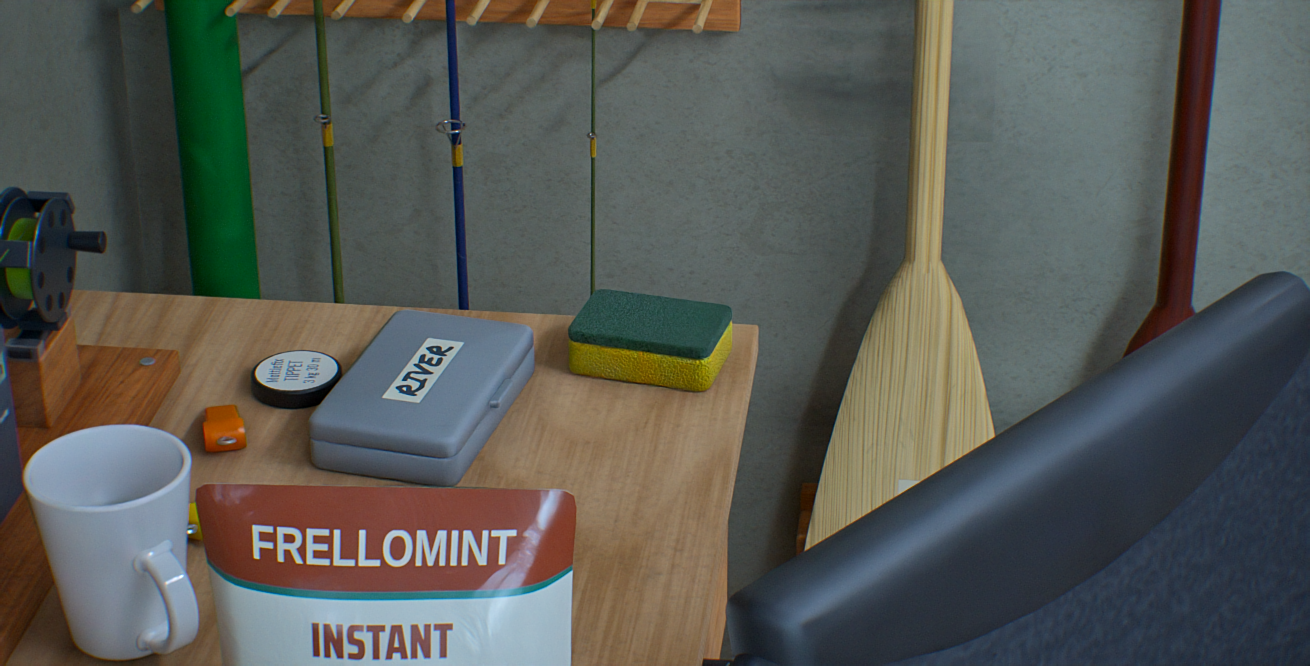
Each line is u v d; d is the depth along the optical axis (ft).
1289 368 3.707
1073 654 3.419
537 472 4.901
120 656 4.316
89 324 5.471
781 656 3.005
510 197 7.149
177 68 6.714
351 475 4.894
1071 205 6.952
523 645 3.350
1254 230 6.919
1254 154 6.817
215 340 5.402
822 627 3.009
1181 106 6.492
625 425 5.065
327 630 3.331
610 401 5.154
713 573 4.587
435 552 3.328
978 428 6.997
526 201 7.149
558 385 5.216
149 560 4.205
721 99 6.934
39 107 6.447
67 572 4.229
